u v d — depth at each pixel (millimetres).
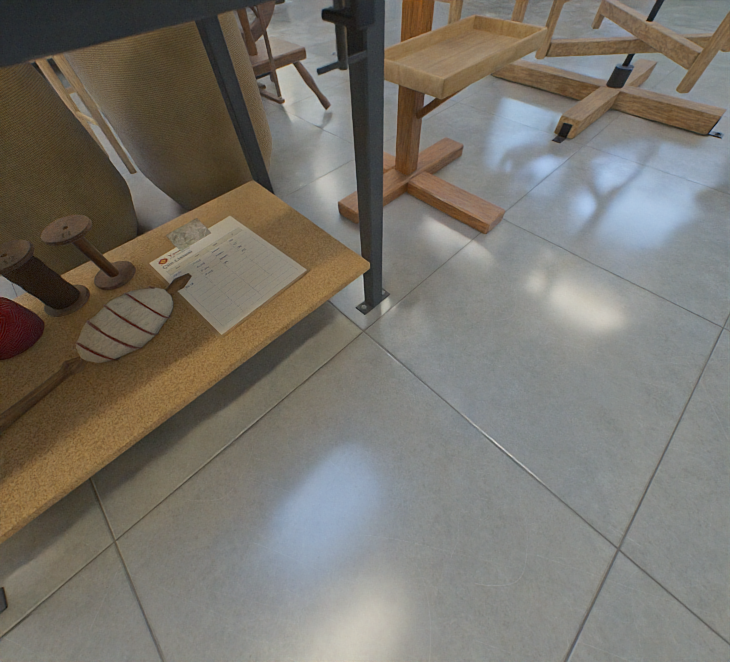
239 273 626
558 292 775
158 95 682
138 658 437
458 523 512
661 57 1622
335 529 514
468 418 608
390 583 473
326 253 655
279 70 1715
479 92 1459
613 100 1266
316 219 972
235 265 639
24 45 189
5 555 510
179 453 591
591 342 693
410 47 707
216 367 512
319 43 1956
